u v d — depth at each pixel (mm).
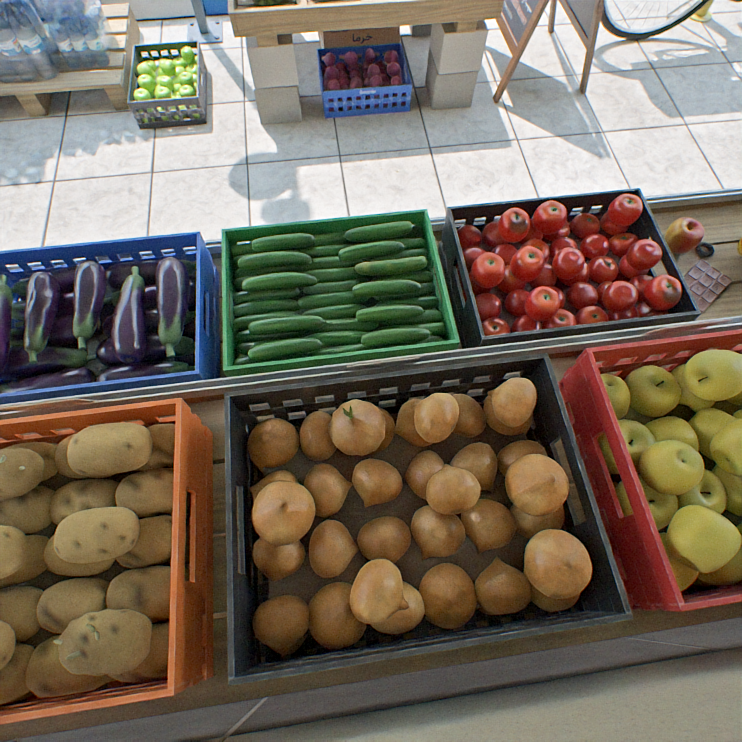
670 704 421
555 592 510
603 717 414
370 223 993
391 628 535
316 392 622
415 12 1911
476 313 884
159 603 529
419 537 586
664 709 410
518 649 605
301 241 948
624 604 505
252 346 875
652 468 569
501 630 543
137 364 878
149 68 2266
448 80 2230
